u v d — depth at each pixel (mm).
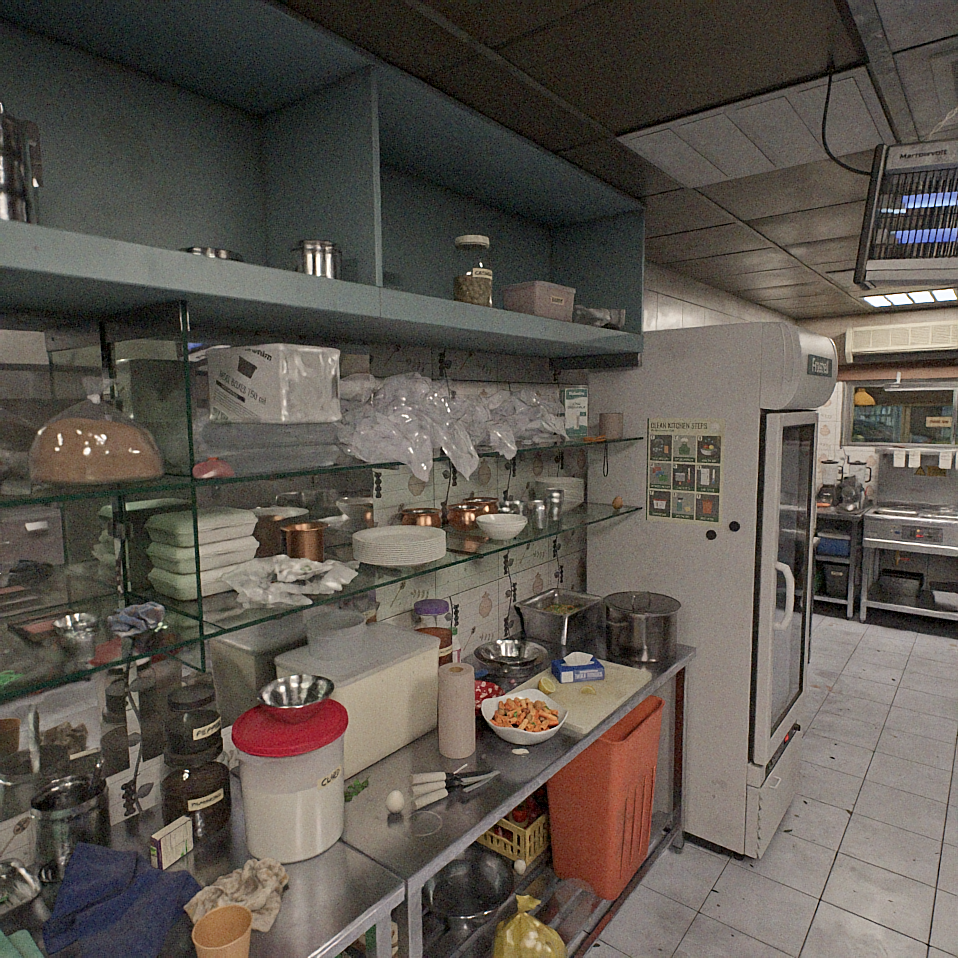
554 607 2882
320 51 1414
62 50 1365
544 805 2715
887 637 5132
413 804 1569
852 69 1551
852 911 2373
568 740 1893
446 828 1504
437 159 2038
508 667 2173
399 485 2228
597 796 2203
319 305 1391
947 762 3347
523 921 1949
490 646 2513
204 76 1515
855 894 2455
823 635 5190
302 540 1757
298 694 1545
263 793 1376
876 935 2266
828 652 4836
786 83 1638
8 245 955
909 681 4320
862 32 1392
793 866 2607
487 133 1848
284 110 1666
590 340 2303
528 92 1662
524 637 2738
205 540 1466
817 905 2403
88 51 1404
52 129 1359
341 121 1540
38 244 984
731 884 2513
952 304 5364
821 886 2498
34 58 1328
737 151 2038
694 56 1491
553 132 1905
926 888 2482
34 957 1136
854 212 2736
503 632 2759
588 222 2726
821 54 1492
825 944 2230
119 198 1469
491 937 2100
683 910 2386
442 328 1753
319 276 1389
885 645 4964
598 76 1580
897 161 1433
